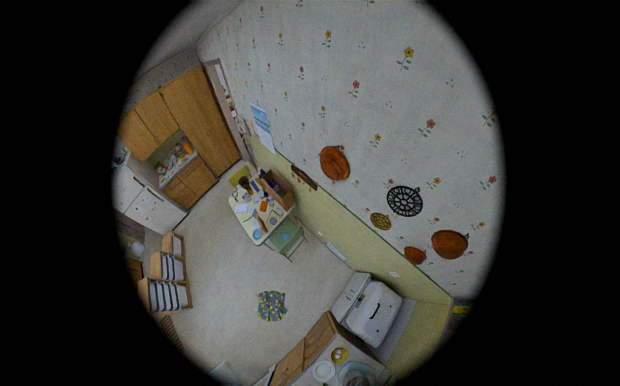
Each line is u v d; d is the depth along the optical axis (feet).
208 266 5.460
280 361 3.309
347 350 2.067
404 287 2.806
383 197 1.772
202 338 3.266
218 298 4.641
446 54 0.428
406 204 1.461
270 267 5.790
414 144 1.039
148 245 5.264
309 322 4.421
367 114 1.258
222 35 1.975
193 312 3.917
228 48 2.180
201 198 7.786
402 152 1.191
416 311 2.345
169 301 2.954
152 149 4.081
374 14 0.590
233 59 2.348
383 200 1.804
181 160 5.777
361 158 1.692
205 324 3.738
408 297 2.976
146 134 3.510
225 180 8.662
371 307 2.743
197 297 4.424
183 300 3.774
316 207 4.047
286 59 1.492
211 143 6.805
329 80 1.314
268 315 4.500
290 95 1.924
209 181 7.620
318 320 4.181
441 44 0.414
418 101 0.800
